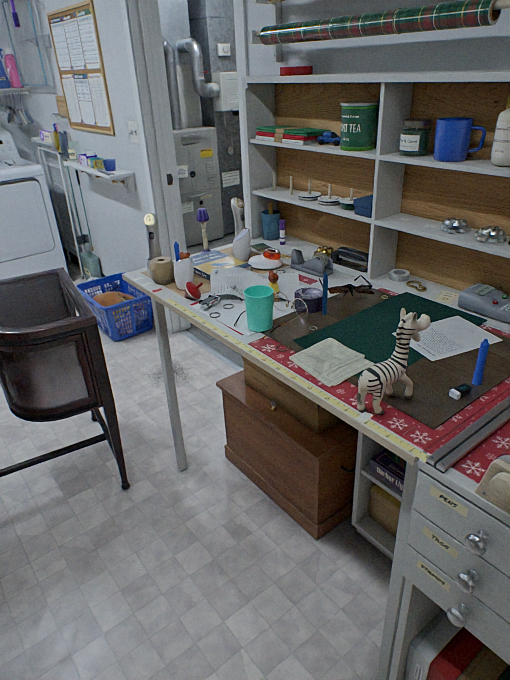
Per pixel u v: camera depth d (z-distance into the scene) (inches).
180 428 78.68
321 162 66.60
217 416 95.21
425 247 58.12
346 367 42.69
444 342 45.93
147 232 61.97
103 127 117.45
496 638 32.76
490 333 47.11
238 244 65.83
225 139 181.58
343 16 51.83
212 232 189.08
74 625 60.29
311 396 40.29
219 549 68.96
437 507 33.08
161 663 56.03
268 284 57.72
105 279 132.89
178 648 57.41
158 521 73.65
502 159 44.66
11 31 139.06
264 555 67.82
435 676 42.80
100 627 59.95
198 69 161.52
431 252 57.70
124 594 63.60
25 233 144.30
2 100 157.83
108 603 62.61
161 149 105.60
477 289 51.48
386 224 55.62
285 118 69.19
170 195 111.26
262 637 58.12
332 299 55.33
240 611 61.00
